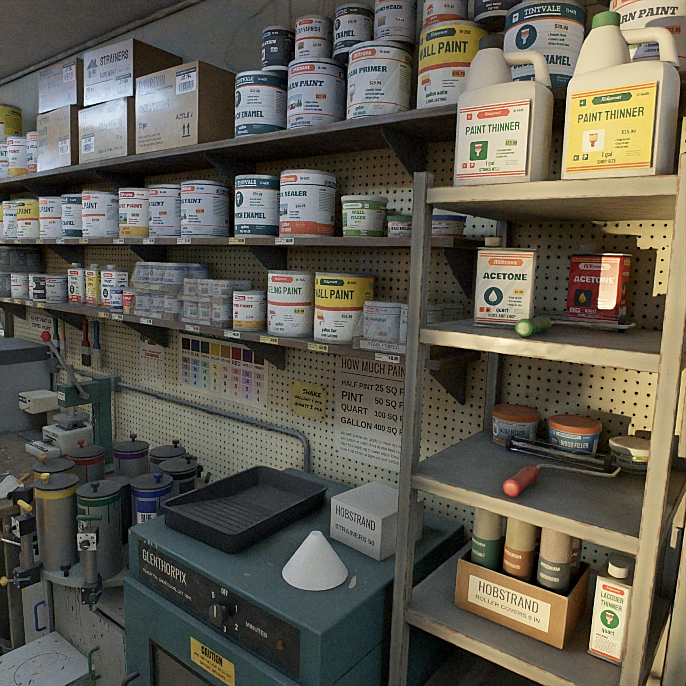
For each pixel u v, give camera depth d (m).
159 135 1.892
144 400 2.518
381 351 1.432
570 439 1.253
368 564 1.330
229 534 1.326
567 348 0.943
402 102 1.430
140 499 1.734
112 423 2.705
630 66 0.886
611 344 0.959
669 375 0.851
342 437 1.836
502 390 1.490
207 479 1.925
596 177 0.933
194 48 2.140
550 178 1.368
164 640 1.362
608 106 0.911
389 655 1.298
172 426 2.405
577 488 1.102
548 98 1.017
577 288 1.256
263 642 1.172
